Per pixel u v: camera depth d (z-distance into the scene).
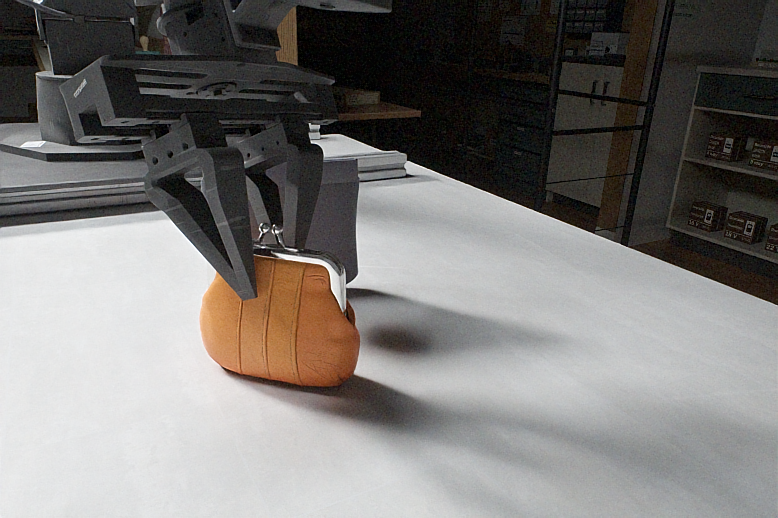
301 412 0.308
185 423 0.298
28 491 0.254
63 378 0.331
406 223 0.607
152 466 0.269
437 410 0.313
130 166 0.642
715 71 2.820
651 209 3.176
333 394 0.324
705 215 3.083
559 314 0.424
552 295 0.453
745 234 2.924
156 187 0.301
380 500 0.253
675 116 3.017
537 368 0.355
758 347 0.388
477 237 0.573
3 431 0.289
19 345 0.363
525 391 0.332
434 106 4.721
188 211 0.301
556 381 0.343
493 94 4.900
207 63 0.277
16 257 0.492
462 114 5.303
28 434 0.287
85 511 0.244
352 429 0.297
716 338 0.398
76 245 0.521
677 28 2.815
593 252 0.544
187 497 0.252
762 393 0.339
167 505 0.248
